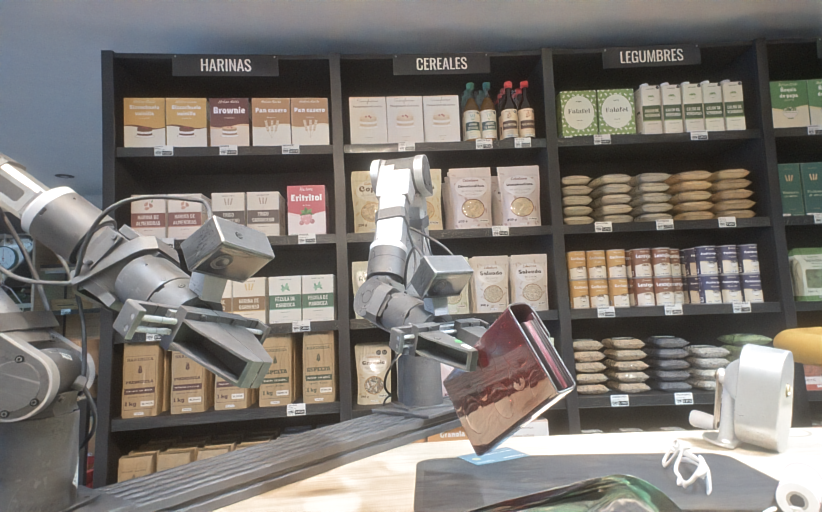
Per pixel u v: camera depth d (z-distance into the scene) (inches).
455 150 87.51
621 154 98.59
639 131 92.18
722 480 26.69
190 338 20.55
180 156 84.93
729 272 89.02
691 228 88.16
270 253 22.15
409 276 40.10
